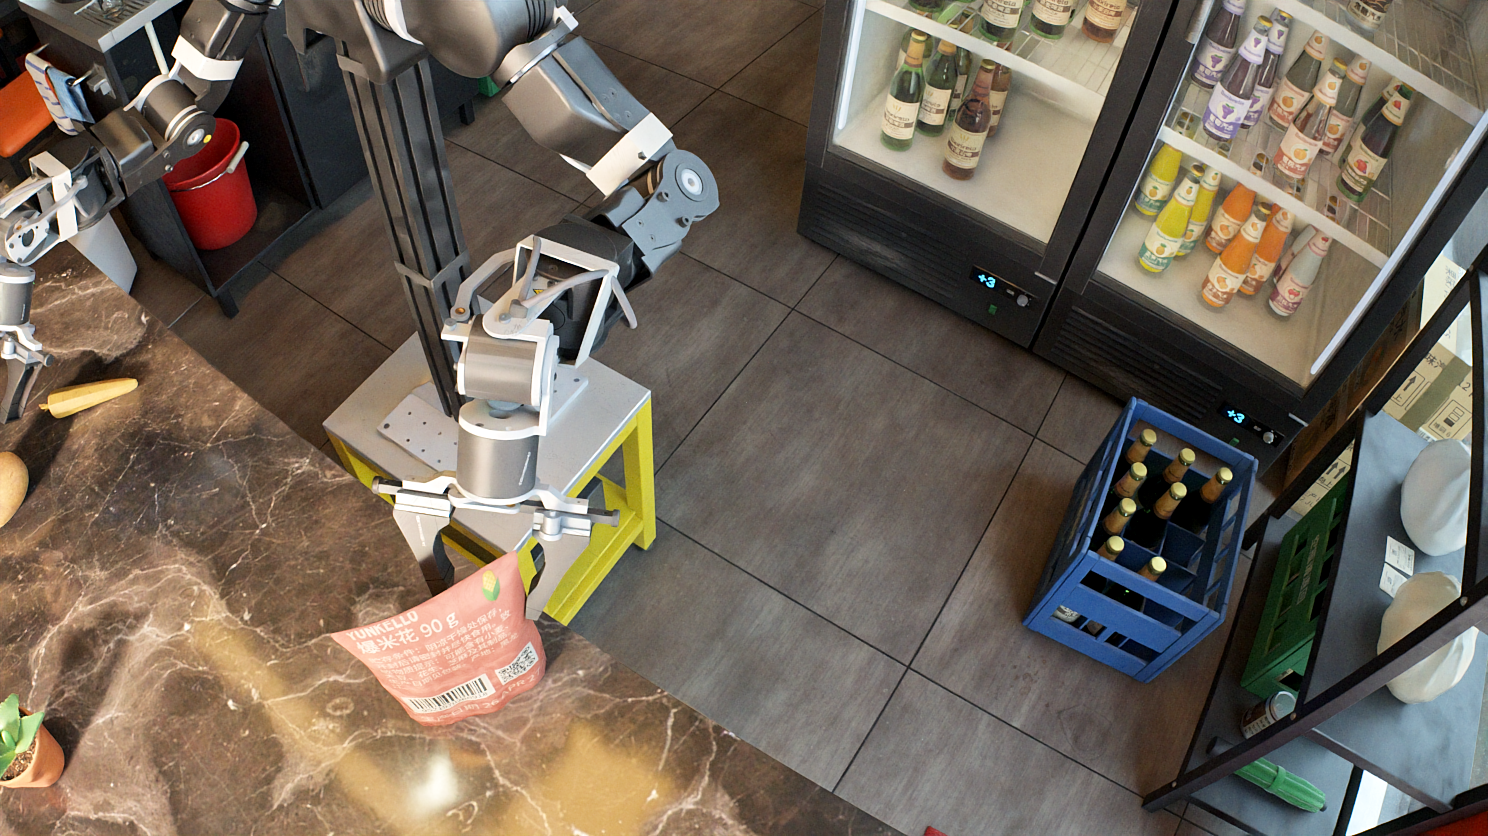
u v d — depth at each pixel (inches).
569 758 28.89
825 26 65.61
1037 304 74.00
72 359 36.67
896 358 78.56
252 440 34.92
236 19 30.08
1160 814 56.90
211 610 30.61
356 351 75.76
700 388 75.55
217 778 27.08
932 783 58.21
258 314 77.59
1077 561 55.68
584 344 25.30
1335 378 59.86
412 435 49.01
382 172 34.89
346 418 49.83
